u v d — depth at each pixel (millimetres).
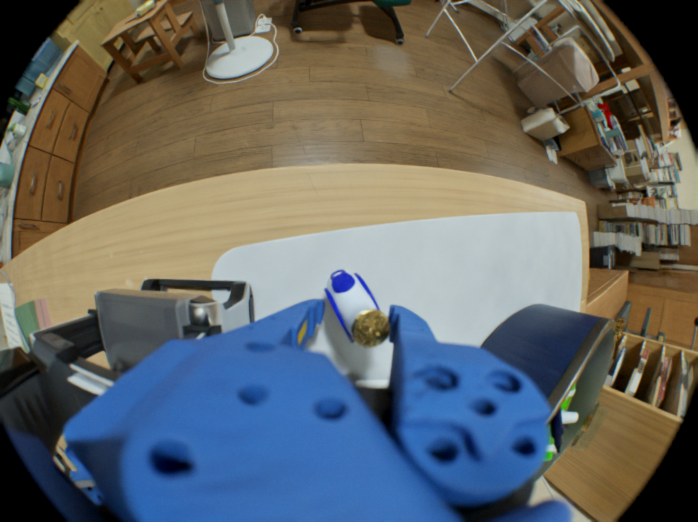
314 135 840
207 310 70
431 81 907
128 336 60
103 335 58
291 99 809
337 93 839
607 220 1228
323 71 817
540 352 101
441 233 143
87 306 103
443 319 148
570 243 178
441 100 923
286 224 129
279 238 129
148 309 61
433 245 143
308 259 131
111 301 58
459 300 149
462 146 955
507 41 1021
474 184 148
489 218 150
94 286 105
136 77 573
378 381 133
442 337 149
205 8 403
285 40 763
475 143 969
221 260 122
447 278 146
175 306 64
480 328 155
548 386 79
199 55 685
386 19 832
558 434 57
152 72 632
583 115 699
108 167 658
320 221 132
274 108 801
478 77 960
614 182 1077
